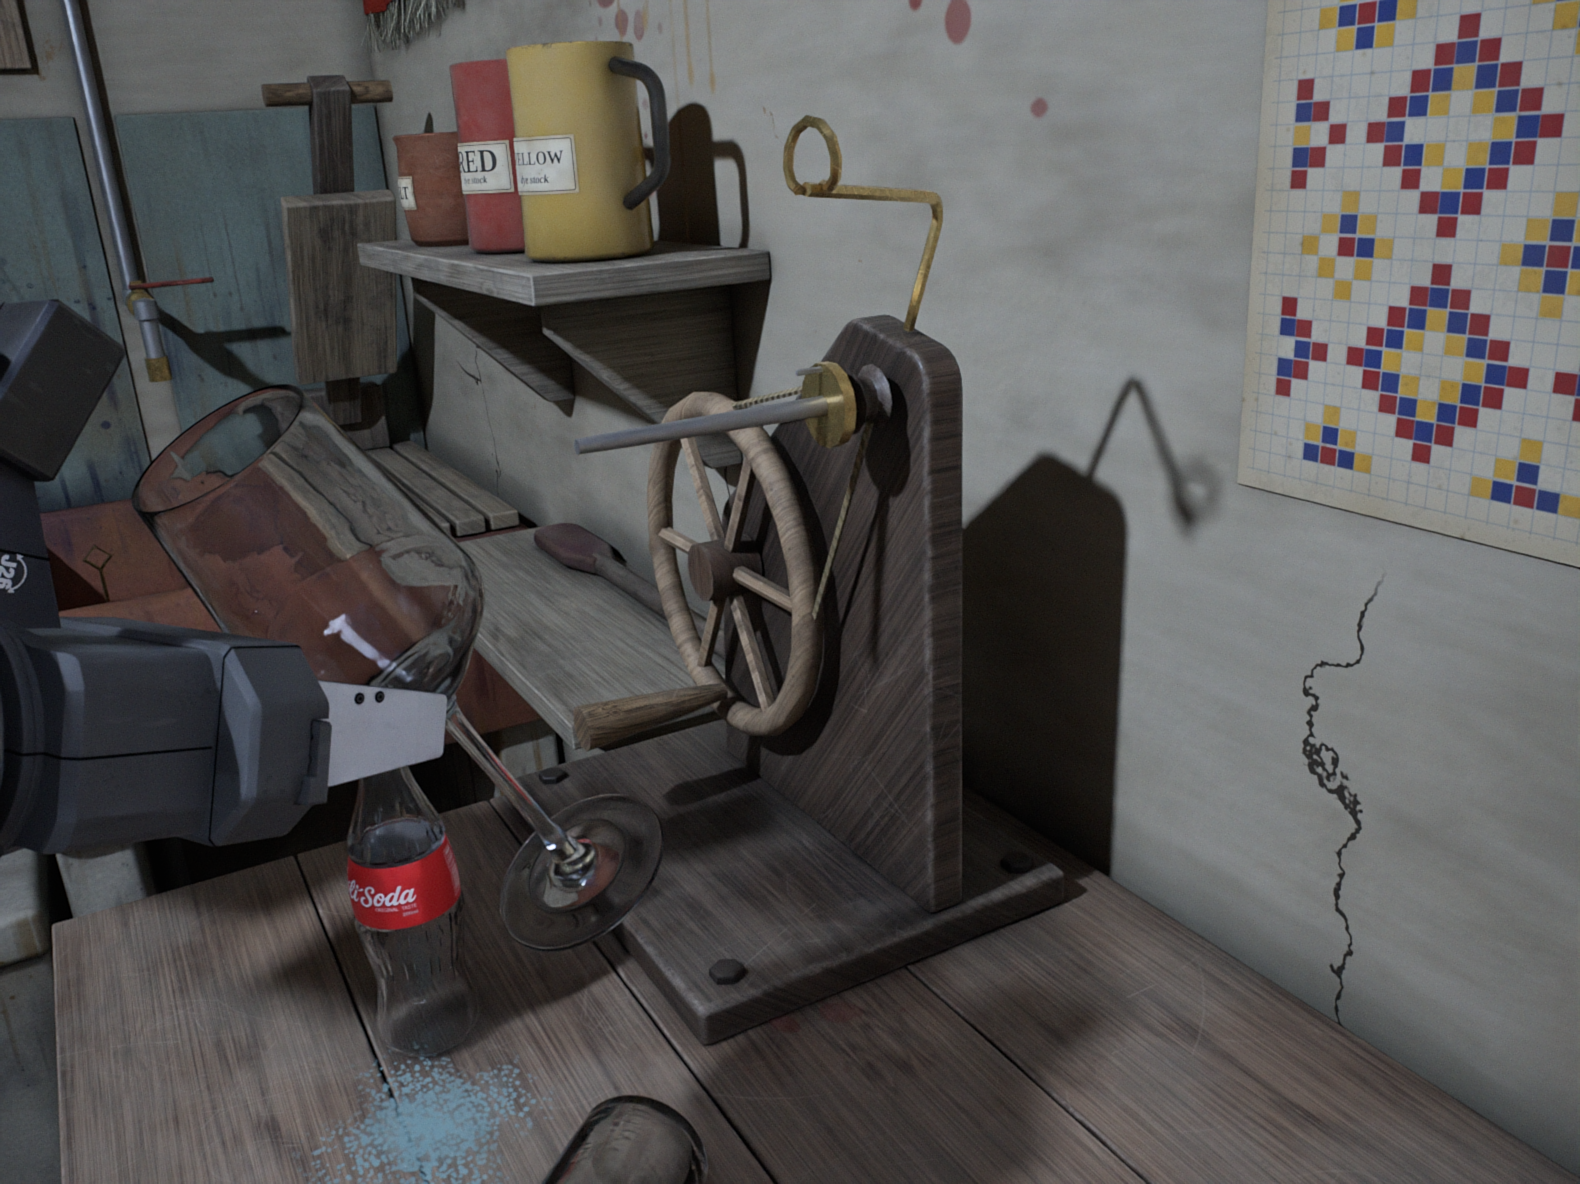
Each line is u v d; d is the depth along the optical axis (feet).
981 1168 1.813
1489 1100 1.881
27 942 4.719
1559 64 1.493
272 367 6.376
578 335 3.259
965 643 2.820
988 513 2.647
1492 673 1.735
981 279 2.508
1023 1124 1.888
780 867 2.456
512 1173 1.853
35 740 1.043
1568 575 1.616
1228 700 2.169
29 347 1.055
